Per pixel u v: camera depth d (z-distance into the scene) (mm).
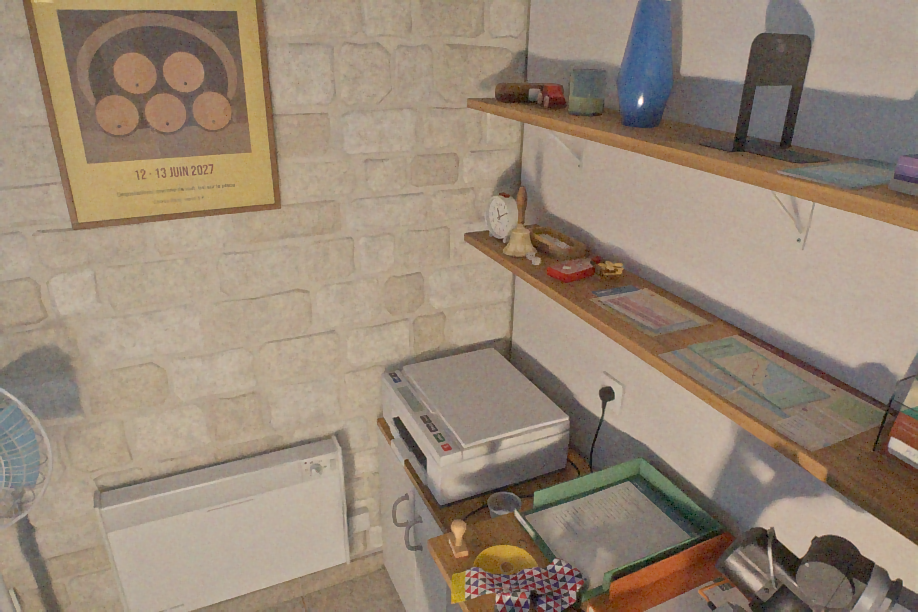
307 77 1462
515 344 1999
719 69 1122
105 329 1483
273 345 1683
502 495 1511
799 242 1027
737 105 1100
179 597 1728
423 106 1619
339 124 1546
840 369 1002
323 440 1818
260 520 1747
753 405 930
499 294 1928
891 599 629
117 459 1609
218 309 1585
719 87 1129
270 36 1406
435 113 1632
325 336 1734
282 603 2000
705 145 974
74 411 1519
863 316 953
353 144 1572
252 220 1531
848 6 896
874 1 862
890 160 879
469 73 1626
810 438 855
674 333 1147
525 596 1107
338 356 1780
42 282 1394
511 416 1591
